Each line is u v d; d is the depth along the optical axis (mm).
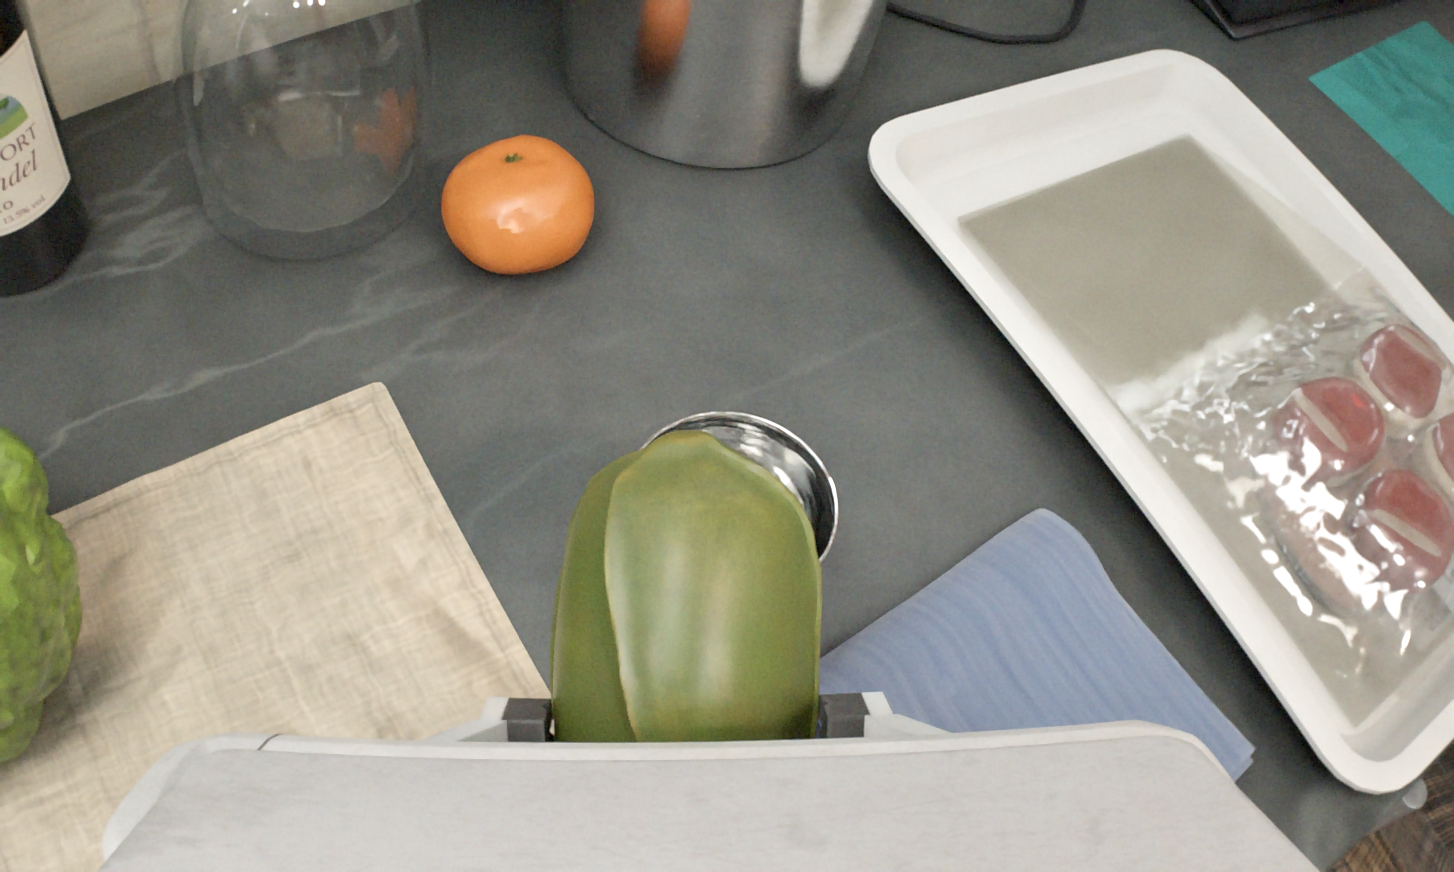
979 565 485
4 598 332
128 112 581
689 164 602
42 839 378
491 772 103
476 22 649
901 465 522
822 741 224
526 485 492
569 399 518
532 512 485
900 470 521
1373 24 822
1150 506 494
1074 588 483
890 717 257
